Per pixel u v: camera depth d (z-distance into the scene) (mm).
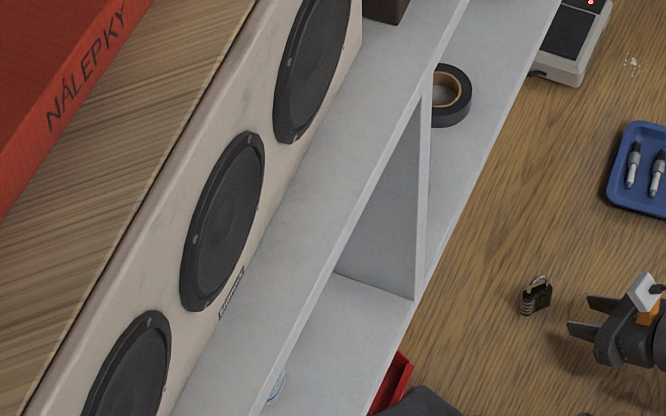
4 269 929
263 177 1106
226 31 1017
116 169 964
